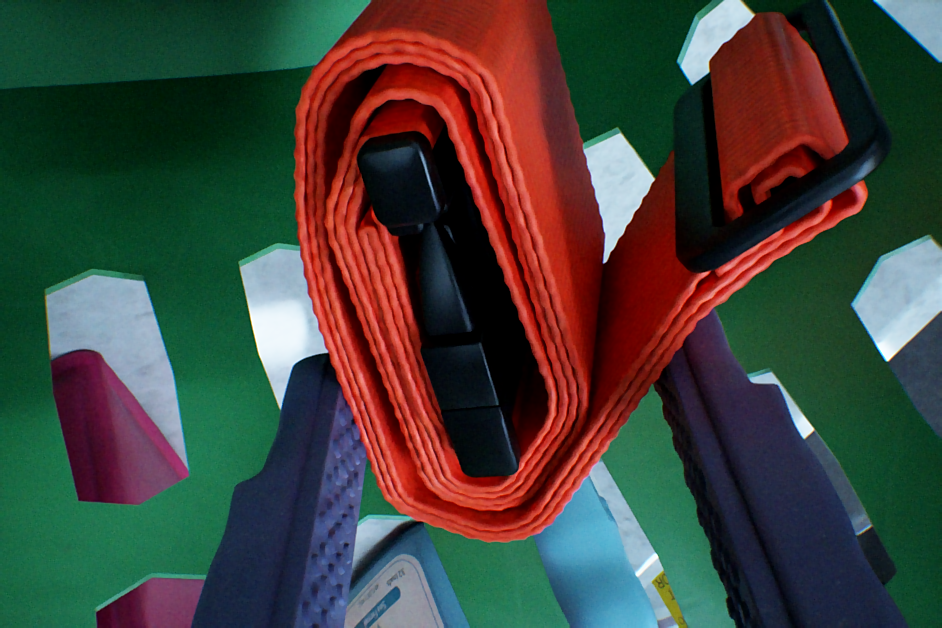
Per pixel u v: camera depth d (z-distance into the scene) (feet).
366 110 0.400
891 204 0.659
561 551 1.326
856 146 0.363
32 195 0.741
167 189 0.779
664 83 0.786
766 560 0.341
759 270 0.413
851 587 0.320
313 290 0.478
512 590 0.694
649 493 0.740
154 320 1.116
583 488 1.375
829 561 0.332
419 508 0.547
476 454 0.487
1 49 0.753
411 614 1.869
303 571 0.391
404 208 0.406
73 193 0.753
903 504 0.676
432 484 0.529
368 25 0.406
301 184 0.445
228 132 0.825
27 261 0.713
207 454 0.681
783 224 0.379
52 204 0.743
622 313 0.506
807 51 0.495
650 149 0.796
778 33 0.474
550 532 1.335
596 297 0.532
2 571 0.606
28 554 0.615
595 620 1.275
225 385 0.711
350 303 0.497
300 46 0.862
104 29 0.773
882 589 0.318
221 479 0.675
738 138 0.415
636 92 0.805
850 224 0.686
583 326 0.482
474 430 0.477
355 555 1.989
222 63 0.845
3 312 0.689
